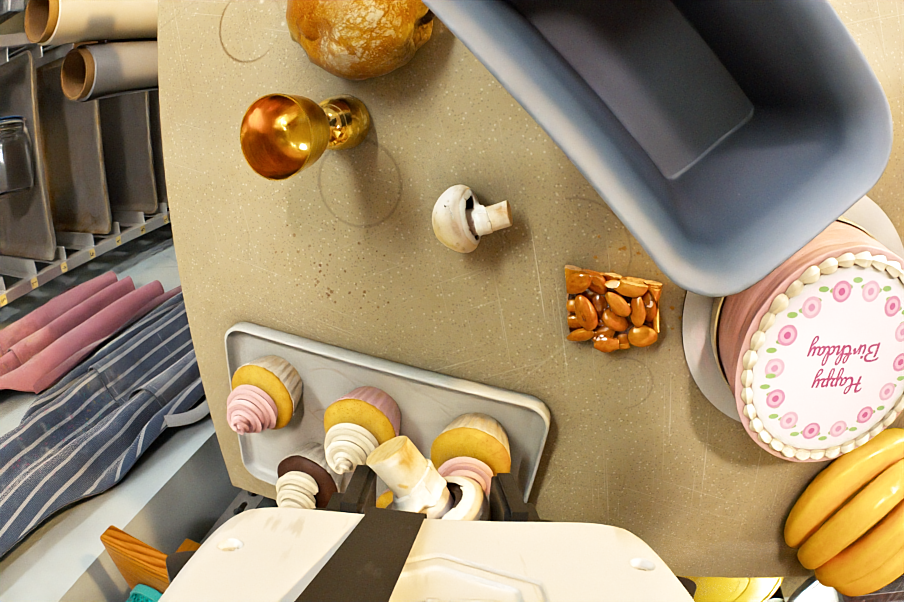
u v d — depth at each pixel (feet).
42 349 2.170
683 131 0.968
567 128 0.633
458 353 1.338
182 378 1.996
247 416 1.308
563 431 1.353
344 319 1.387
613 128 0.745
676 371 1.201
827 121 0.607
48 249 2.896
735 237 0.673
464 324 1.299
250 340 1.495
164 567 0.965
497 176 1.129
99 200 3.330
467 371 1.353
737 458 1.250
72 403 1.716
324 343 1.430
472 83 1.057
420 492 0.546
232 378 1.424
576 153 0.634
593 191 1.087
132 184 3.892
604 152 0.648
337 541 0.309
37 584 1.058
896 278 0.730
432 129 1.122
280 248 1.351
